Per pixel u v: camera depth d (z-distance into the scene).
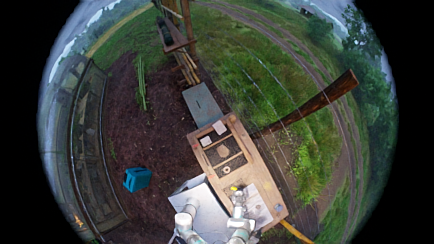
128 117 1.960
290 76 2.492
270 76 2.329
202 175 1.542
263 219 0.777
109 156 1.589
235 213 0.641
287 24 4.355
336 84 0.260
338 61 3.086
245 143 1.066
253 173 0.969
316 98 0.423
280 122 0.840
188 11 0.754
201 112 1.547
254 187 0.918
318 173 1.581
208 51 2.596
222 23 3.281
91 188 0.661
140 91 2.060
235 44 2.739
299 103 2.115
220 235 0.689
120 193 1.330
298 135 1.922
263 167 0.987
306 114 0.542
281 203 0.835
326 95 0.344
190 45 1.272
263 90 2.062
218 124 1.027
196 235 0.375
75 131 0.809
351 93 2.738
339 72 3.099
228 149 1.015
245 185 0.929
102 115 1.795
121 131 1.848
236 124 1.128
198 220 0.759
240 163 0.973
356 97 2.535
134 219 1.176
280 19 4.614
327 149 1.736
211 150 1.009
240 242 0.292
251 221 0.500
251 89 2.183
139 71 2.302
